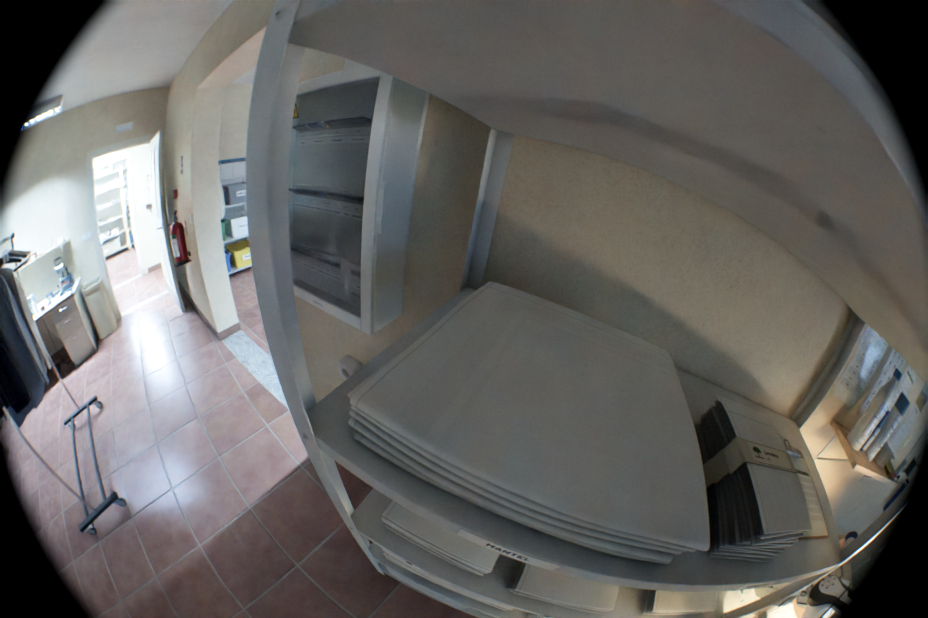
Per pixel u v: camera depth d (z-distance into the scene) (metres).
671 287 0.430
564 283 0.526
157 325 1.779
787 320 0.309
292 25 0.072
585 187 0.433
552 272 0.528
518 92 0.193
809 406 0.289
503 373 0.270
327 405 0.274
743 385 0.407
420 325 0.445
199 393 1.415
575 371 0.293
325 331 0.951
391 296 0.662
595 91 0.140
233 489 0.996
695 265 0.392
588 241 0.472
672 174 0.296
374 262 0.553
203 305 1.900
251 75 1.797
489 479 0.174
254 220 0.137
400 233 0.597
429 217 0.590
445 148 0.507
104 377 0.978
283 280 0.189
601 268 0.481
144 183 1.929
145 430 0.943
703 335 0.428
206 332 1.961
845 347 0.198
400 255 0.632
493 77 0.167
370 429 0.237
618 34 0.063
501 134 0.441
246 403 1.517
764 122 0.057
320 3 0.061
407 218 0.601
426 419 0.208
